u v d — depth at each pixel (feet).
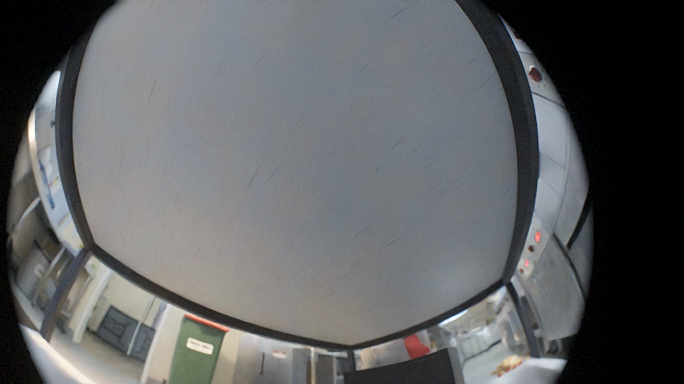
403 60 0.405
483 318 13.587
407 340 3.426
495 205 0.816
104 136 0.548
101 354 2.906
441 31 0.227
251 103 0.592
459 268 1.402
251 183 0.872
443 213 0.935
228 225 1.088
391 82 0.488
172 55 0.370
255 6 0.273
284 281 1.556
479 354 8.806
